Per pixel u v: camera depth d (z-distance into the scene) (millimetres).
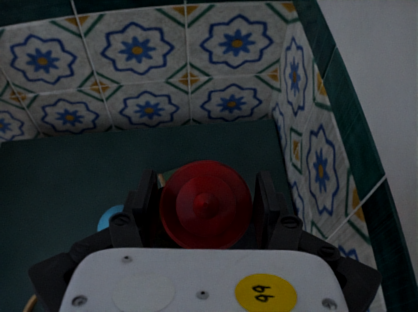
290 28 509
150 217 183
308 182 493
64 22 471
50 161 592
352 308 130
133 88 609
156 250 138
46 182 572
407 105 247
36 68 537
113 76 578
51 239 524
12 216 540
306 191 504
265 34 536
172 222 199
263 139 622
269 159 602
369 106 308
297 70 499
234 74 607
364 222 330
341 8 339
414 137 242
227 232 199
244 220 200
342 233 382
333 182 401
